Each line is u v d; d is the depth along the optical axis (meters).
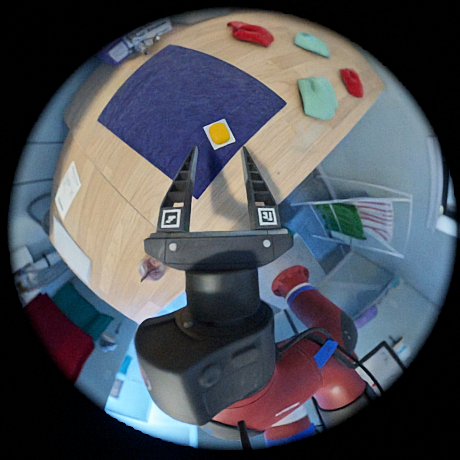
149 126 0.128
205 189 0.174
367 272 1.040
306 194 1.099
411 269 0.400
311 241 1.302
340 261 1.509
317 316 0.242
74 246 0.175
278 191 0.187
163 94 0.109
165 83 0.100
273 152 0.164
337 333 0.150
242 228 0.203
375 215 0.474
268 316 0.064
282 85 0.118
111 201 0.162
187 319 0.063
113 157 0.137
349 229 0.696
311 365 0.064
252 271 0.070
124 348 0.634
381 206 0.398
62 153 0.094
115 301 0.253
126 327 0.843
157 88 0.102
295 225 1.207
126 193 0.163
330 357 0.068
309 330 0.094
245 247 0.084
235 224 0.200
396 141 0.199
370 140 0.352
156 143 0.140
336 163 0.749
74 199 0.143
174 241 0.079
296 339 0.088
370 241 0.925
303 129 0.151
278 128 0.150
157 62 0.073
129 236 0.189
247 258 0.082
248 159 0.123
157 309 0.266
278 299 0.524
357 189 0.727
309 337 0.104
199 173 0.164
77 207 0.150
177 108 0.123
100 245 0.188
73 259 0.186
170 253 0.076
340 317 0.189
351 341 0.120
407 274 0.461
